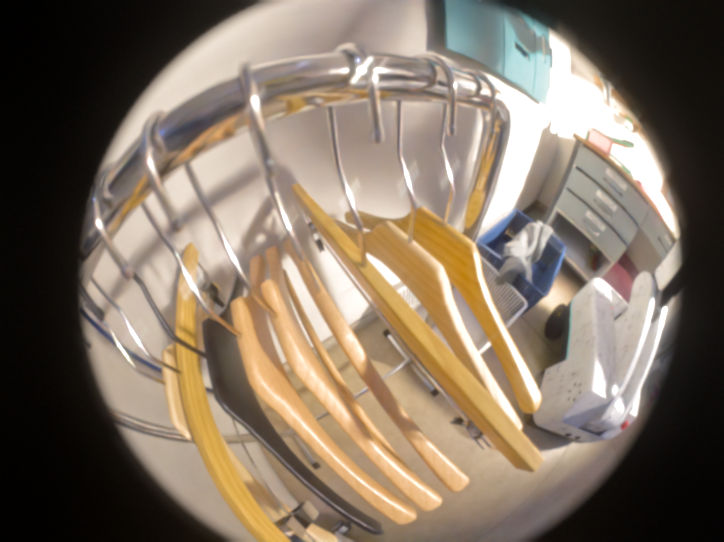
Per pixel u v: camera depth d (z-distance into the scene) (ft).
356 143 0.950
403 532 0.886
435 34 0.489
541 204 4.428
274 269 0.688
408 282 0.571
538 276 3.087
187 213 0.609
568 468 0.884
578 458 0.910
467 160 1.582
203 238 0.751
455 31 0.413
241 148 0.613
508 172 2.237
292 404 0.346
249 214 0.865
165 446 0.359
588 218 2.069
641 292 0.706
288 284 0.973
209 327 0.369
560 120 2.124
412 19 0.365
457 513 1.010
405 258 0.517
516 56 0.608
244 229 0.898
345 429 0.357
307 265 0.338
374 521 0.280
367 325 2.683
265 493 0.257
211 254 0.837
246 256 1.009
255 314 0.463
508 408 0.438
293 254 0.762
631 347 0.670
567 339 1.620
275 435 0.352
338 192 1.123
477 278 0.511
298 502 1.144
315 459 1.594
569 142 2.552
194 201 0.605
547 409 1.269
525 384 0.474
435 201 1.751
